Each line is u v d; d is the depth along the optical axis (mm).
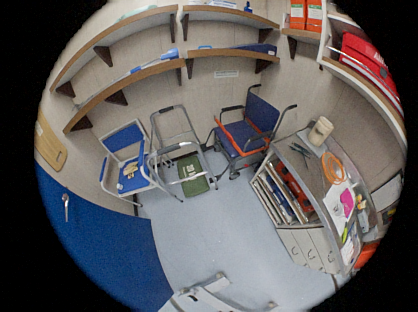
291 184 617
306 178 416
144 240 582
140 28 214
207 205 1057
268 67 798
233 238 815
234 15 291
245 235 829
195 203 1068
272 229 838
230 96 1036
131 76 320
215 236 833
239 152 887
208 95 934
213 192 1157
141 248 473
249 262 613
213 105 1043
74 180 215
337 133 440
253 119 1027
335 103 384
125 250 301
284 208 735
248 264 597
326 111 479
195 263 612
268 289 296
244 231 859
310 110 614
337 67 146
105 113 532
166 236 787
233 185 1209
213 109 1082
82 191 267
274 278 403
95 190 422
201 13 254
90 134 492
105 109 511
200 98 924
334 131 462
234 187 1193
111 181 691
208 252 711
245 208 1026
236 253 699
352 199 243
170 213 971
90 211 215
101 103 452
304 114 684
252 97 903
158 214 944
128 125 753
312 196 343
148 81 593
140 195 1066
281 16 272
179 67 447
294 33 271
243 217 962
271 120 795
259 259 622
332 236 180
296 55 468
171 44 453
